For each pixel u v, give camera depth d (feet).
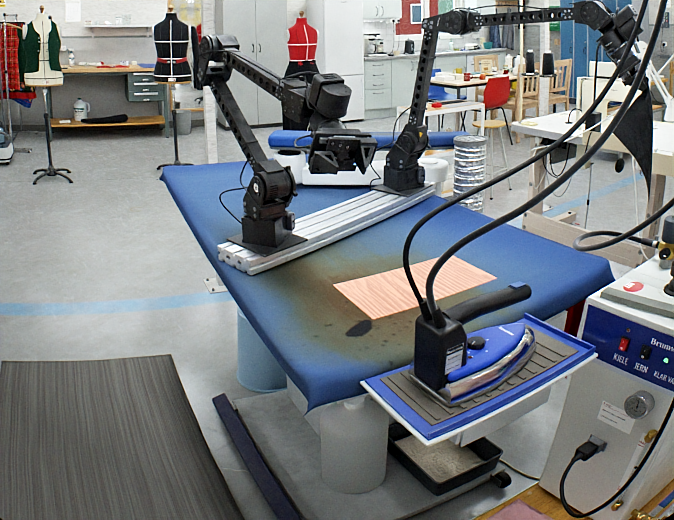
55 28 14.861
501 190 14.094
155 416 4.863
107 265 9.246
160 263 9.641
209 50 4.470
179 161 16.426
